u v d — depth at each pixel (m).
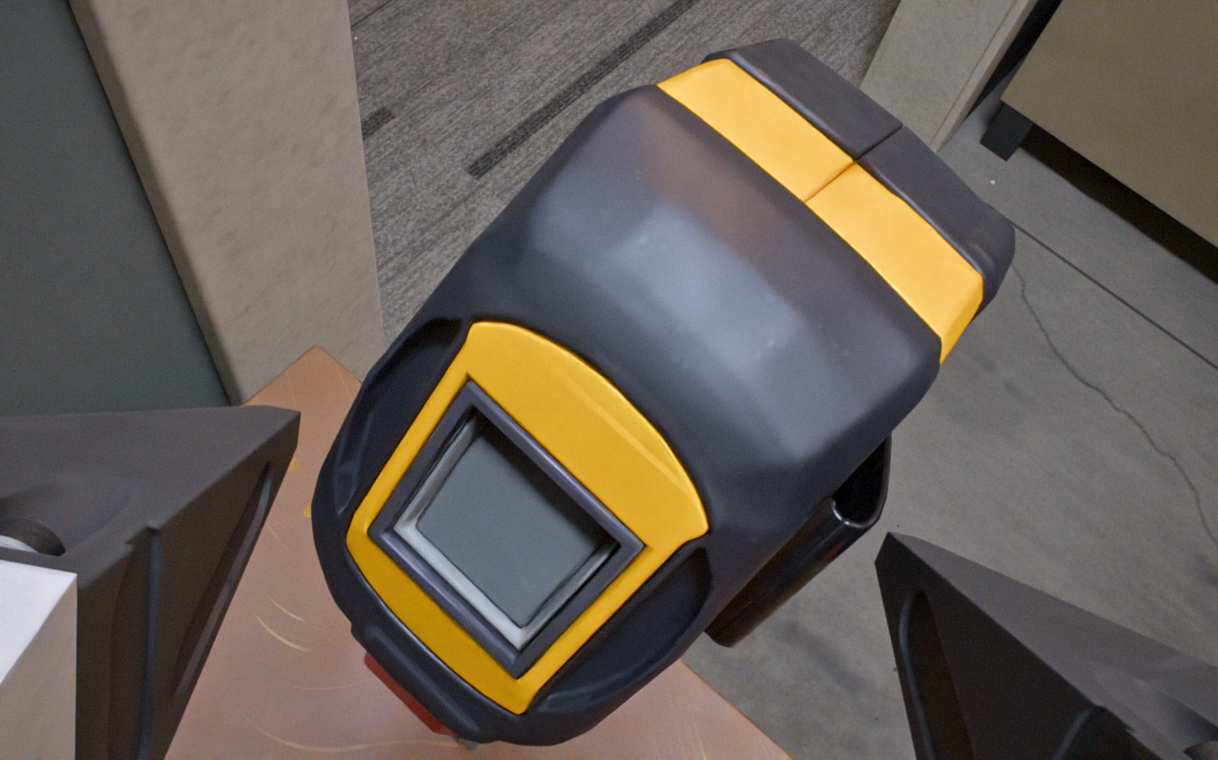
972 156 1.623
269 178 0.322
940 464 1.374
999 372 1.451
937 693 0.116
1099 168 1.648
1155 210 1.624
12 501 0.079
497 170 1.489
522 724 0.119
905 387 0.100
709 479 0.096
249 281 0.349
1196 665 0.106
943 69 1.486
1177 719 0.092
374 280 0.419
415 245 1.415
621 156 0.101
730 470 0.095
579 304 0.096
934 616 0.119
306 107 0.314
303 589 0.337
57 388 0.329
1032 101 1.525
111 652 0.077
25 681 0.059
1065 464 1.400
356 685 0.326
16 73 0.244
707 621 0.106
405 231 1.423
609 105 0.104
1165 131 1.423
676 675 0.341
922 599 0.125
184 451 0.100
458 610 0.115
